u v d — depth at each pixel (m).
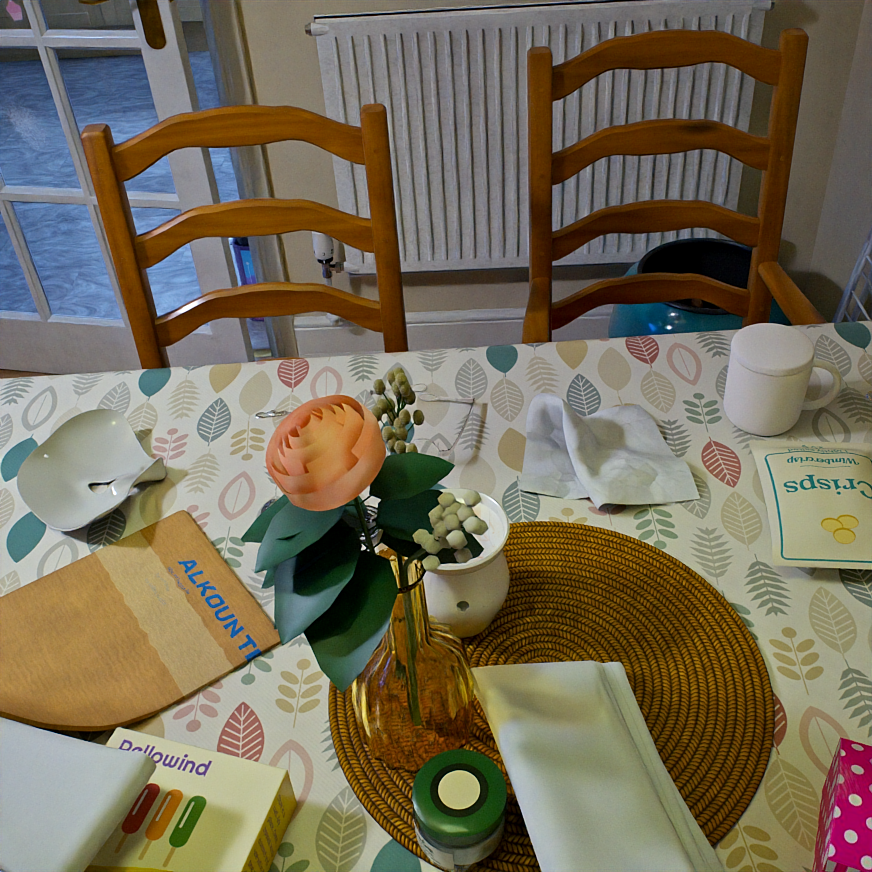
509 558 0.947
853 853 0.639
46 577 0.966
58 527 1.002
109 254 2.300
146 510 1.037
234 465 1.084
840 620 0.874
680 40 1.392
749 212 2.311
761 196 1.522
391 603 0.617
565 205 2.224
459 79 2.047
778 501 0.941
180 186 2.136
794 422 1.061
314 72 2.121
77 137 2.124
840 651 0.849
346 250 2.309
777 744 0.785
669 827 0.659
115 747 0.763
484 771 0.715
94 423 1.110
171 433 1.134
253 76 2.129
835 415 1.089
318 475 0.575
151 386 1.203
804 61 1.392
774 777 0.763
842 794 0.661
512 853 0.725
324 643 0.624
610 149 1.474
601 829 0.657
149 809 0.721
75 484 1.064
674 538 0.962
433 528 0.655
